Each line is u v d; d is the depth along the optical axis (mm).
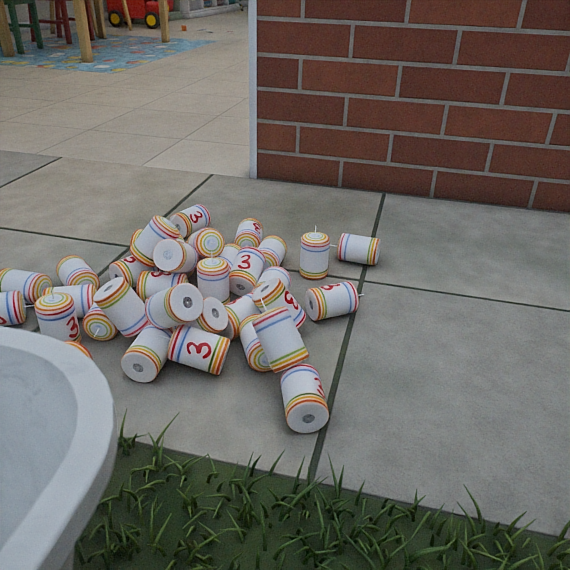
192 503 534
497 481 579
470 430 643
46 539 219
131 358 682
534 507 552
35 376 328
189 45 3642
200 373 720
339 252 984
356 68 1199
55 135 1690
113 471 580
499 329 827
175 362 739
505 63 1121
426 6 1107
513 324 839
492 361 758
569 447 623
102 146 1602
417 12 1116
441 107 1194
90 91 2276
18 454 359
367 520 536
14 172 1381
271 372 726
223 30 4551
